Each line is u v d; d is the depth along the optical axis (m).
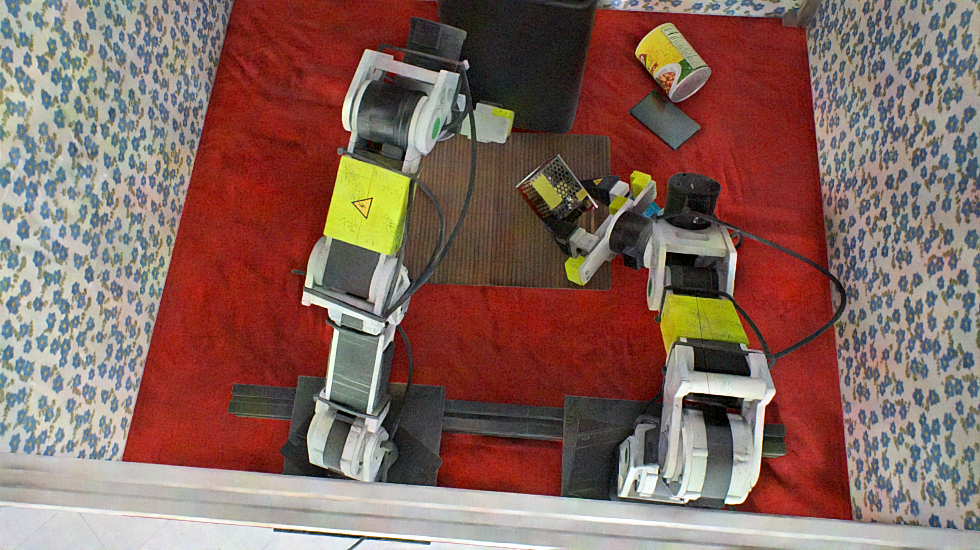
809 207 1.154
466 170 1.185
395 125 0.650
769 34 1.272
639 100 1.230
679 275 0.776
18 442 0.813
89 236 0.922
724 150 1.193
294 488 0.293
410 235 1.146
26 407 0.822
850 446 1.010
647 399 1.052
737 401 0.654
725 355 0.661
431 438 0.993
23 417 0.818
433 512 0.293
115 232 0.981
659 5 1.278
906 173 0.911
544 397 1.056
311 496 0.293
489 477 1.018
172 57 1.107
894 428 0.900
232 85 1.256
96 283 0.945
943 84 0.843
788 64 1.249
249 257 1.143
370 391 0.817
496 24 0.968
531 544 0.284
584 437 0.990
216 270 1.136
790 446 1.025
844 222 1.074
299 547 1.786
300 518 0.289
